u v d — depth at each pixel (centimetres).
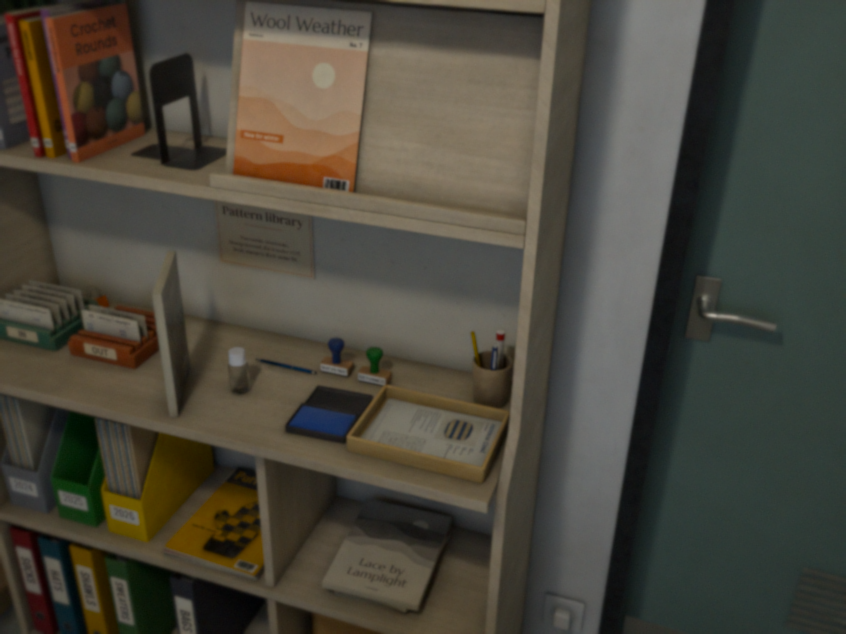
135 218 174.2
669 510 179.7
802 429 161.5
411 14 124.6
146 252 177.3
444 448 140.5
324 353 168.3
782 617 182.1
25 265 179.0
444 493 132.3
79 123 142.1
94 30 141.7
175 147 151.9
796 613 180.5
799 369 156.4
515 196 124.2
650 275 143.7
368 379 158.2
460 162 126.0
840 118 135.9
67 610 193.0
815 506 167.8
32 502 183.0
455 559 173.5
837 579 173.0
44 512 183.1
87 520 179.4
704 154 131.7
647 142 134.1
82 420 183.1
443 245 153.1
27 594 196.2
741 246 150.0
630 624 197.1
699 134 130.6
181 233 172.0
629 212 140.1
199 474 190.7
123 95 151.1
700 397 165.6
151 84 137.2
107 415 150.5
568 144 130.9
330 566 165.4
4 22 144.6
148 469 172.8
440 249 153.6
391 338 166.1
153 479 173.5
